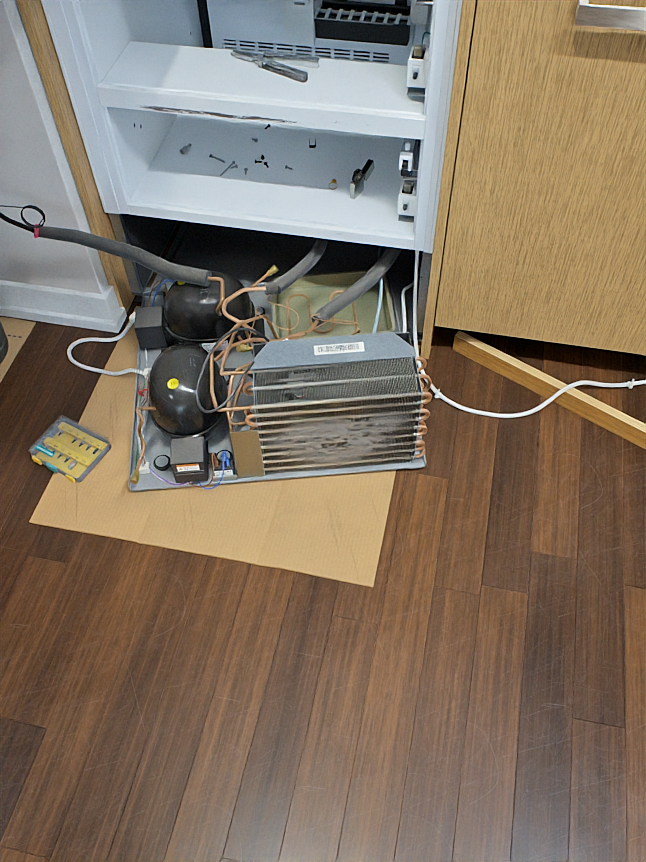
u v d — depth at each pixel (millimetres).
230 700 1299
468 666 1322
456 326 1631
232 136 1735
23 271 1740
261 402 1406
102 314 1778
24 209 1588
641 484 1525
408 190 1491
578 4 1071
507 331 1611
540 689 1297
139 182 1641
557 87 1187
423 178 1411
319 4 1691
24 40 1309
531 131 1252
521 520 1485
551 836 1168
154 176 1656
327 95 1365
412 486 1535
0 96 1381
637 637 1345
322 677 1318
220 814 1197
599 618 1366
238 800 1208
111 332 1801
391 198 1593
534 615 1373
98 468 1575
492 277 1506
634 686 1296
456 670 1319
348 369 1433
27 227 1478
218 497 1527
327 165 1664
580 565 1427
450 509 1503
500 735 1255
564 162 1282
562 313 1541
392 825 1182
